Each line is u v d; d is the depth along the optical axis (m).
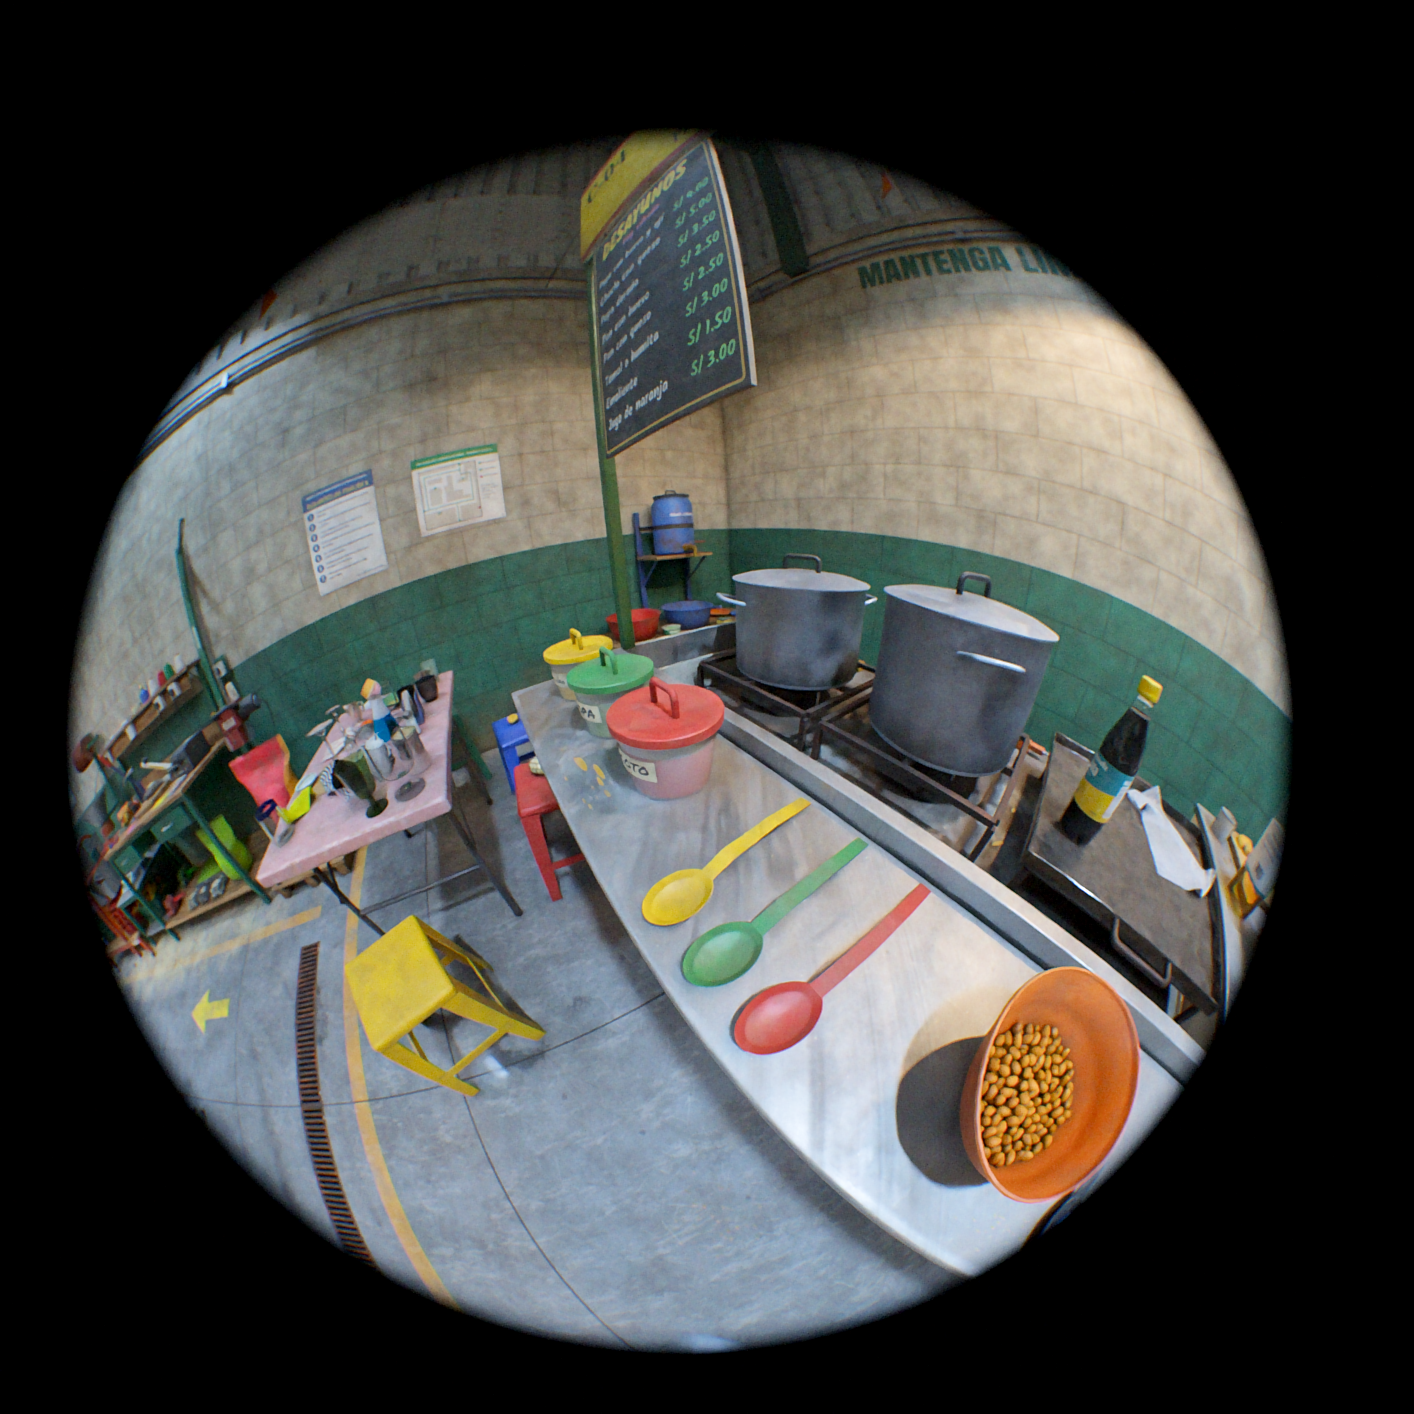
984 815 0.337
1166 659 0.417
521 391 1.210
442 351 0.812
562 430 1.467
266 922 0.837
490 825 1.562
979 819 0.343
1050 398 0.375
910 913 0.209
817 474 1.580
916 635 0.381
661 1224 0.285
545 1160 0.430
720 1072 0.681
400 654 1.576
